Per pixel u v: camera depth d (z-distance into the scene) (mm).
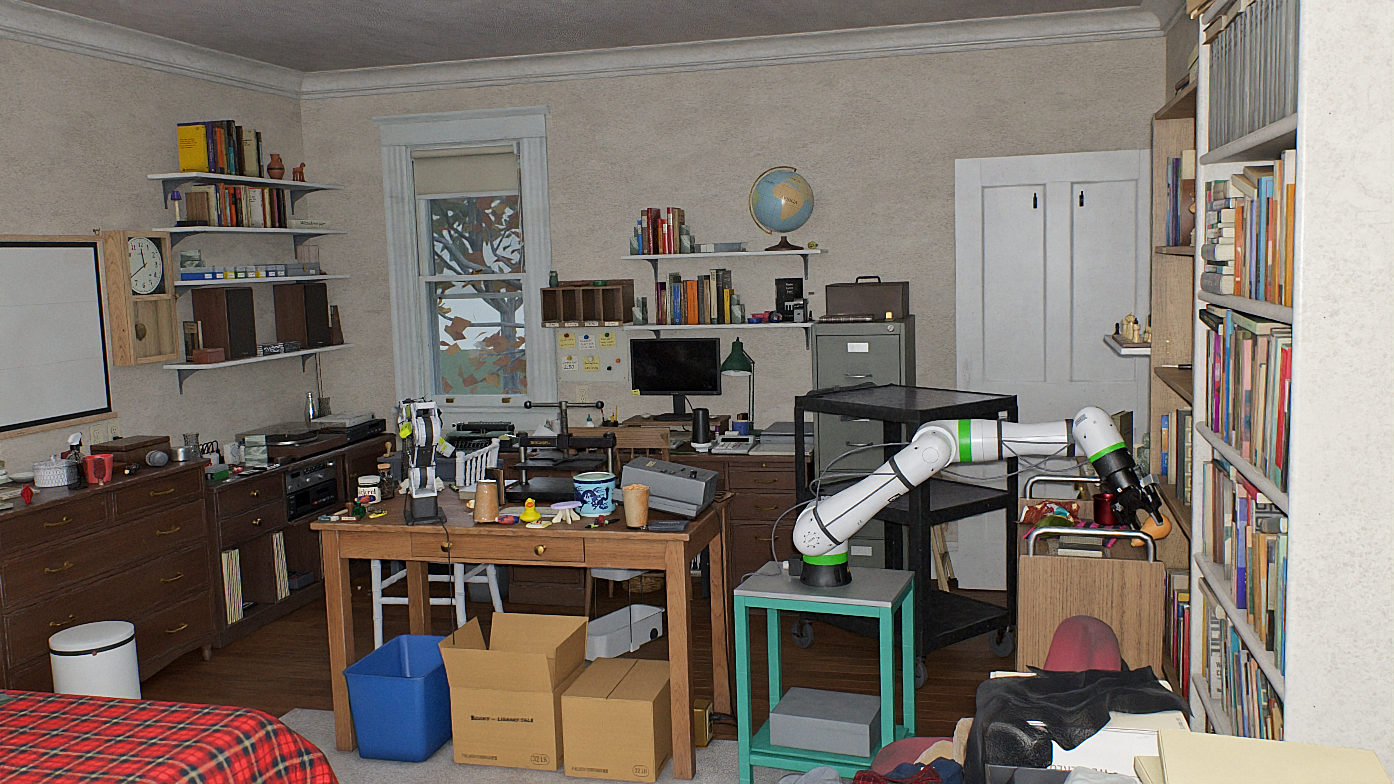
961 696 4279
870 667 4607
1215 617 2533
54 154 4738
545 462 4107
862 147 5680
